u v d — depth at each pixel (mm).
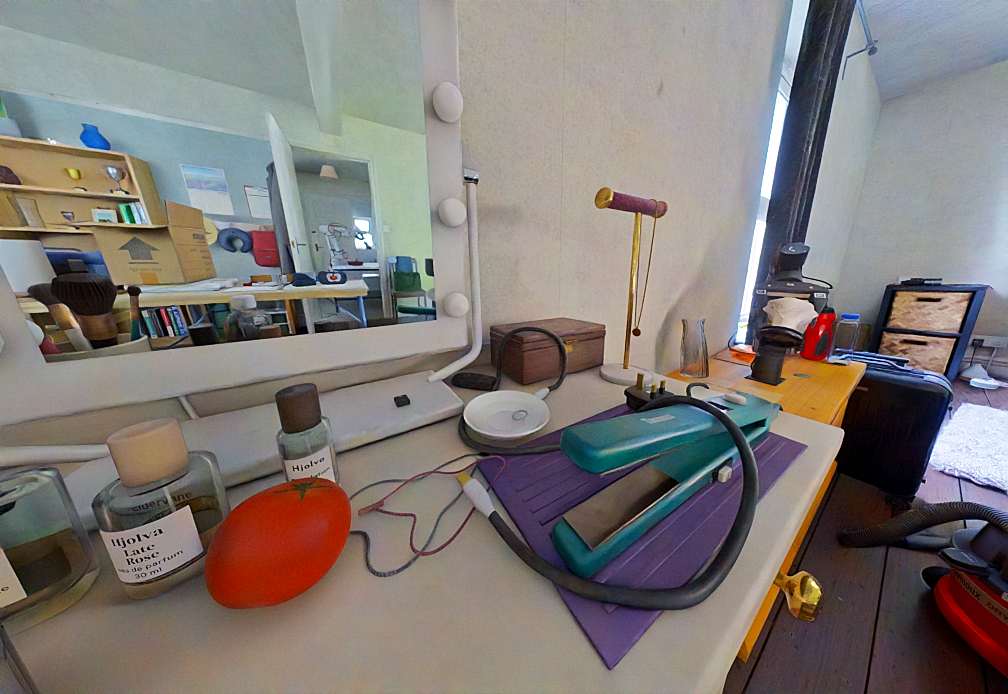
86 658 122
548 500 197
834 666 596
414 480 224
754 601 138
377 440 276
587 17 564
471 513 187
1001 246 2019
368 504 202
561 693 108
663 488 183
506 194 531
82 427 272
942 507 672
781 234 1116
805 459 238
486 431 275
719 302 1186
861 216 2541
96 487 199
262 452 235
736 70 931
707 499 195
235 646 125
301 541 131
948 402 860
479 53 458
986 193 2042
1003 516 576
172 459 150
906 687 563
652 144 751
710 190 973
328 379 383
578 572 143
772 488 207
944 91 2130
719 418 194
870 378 979
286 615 136
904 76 2068
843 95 1694
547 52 527
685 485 189
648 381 403
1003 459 1155
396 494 211
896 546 848
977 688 559
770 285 731
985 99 2003
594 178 652
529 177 553
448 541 167
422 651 121
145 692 111
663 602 130
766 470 222
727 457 219
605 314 764
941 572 710
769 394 742
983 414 1488
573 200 628
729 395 246
